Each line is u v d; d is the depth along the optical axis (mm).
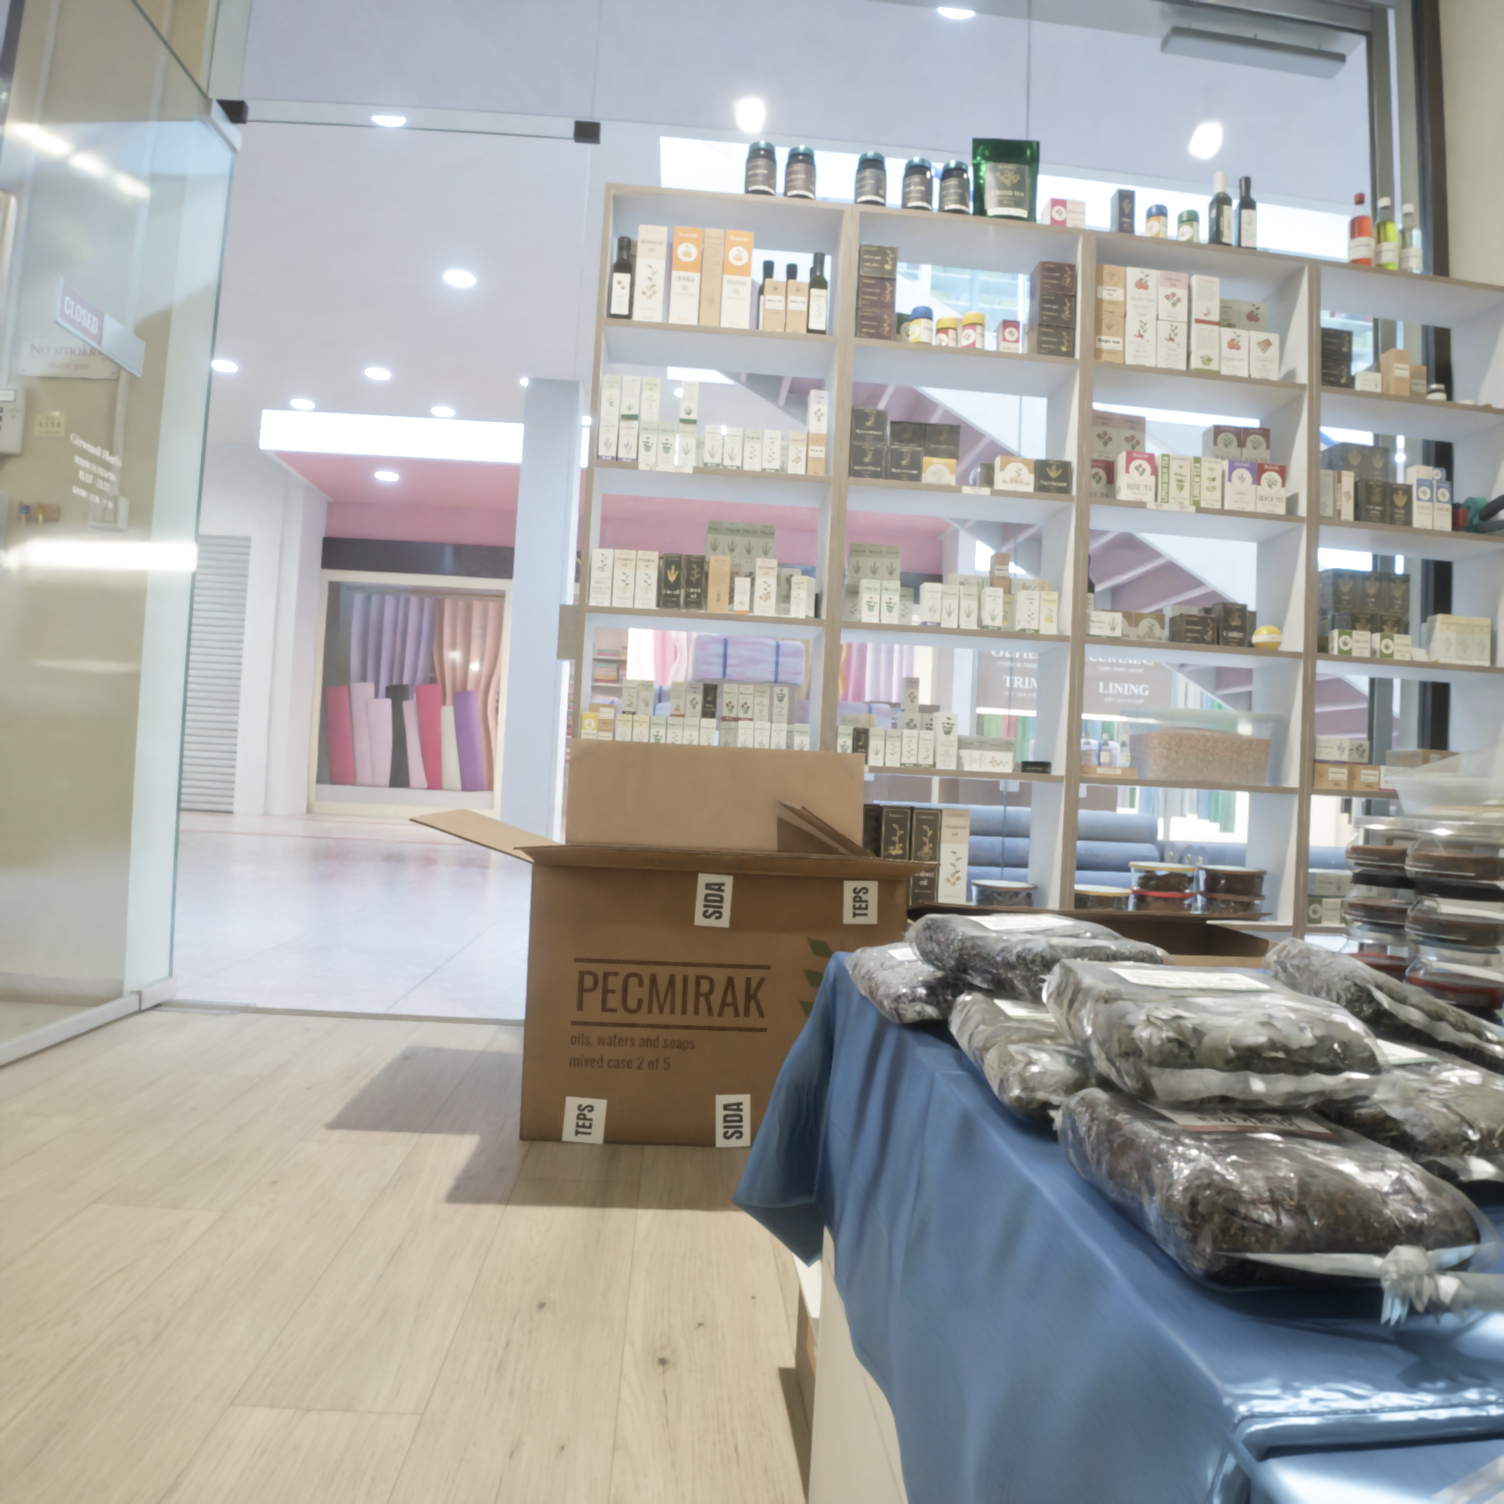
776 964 1739
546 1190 1505
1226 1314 274
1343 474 2380
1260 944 1922
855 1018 724
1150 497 2336
